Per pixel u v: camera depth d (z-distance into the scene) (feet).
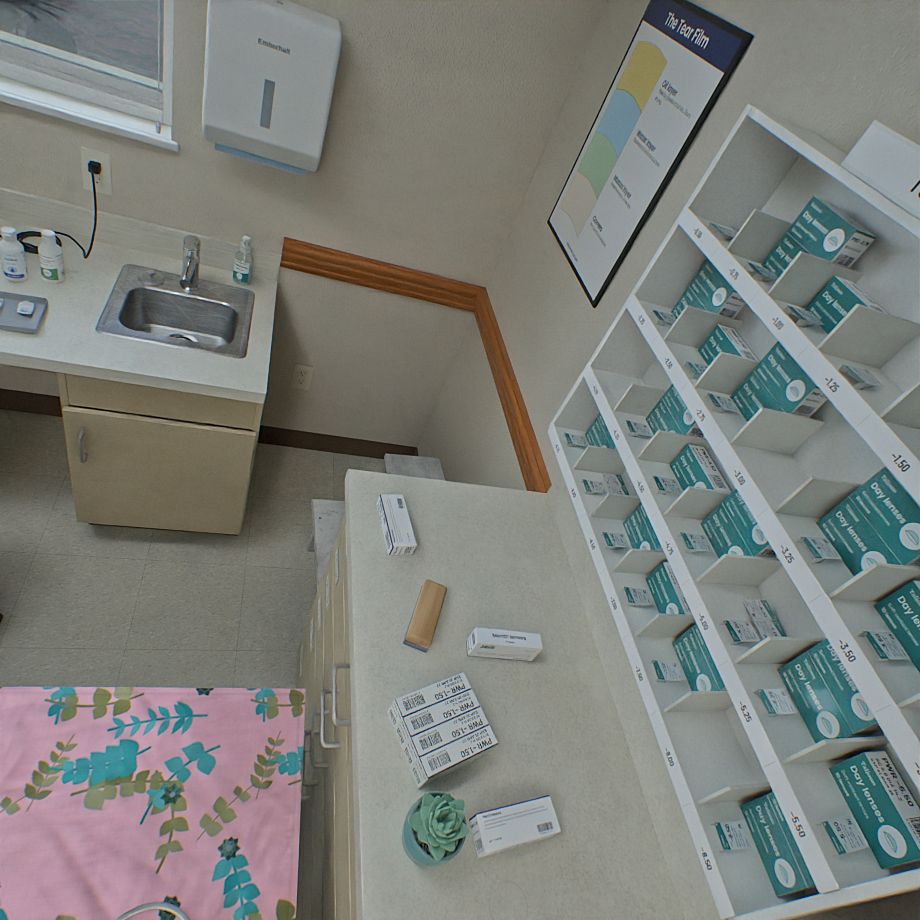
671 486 3.033
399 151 5.537
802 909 1.968
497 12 4.868
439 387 7.725
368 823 2.711
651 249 3.936
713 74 3.531
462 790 2.951
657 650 2.965
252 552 6.786
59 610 5.655
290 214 5.808
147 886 2.732
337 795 3.414
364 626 3.376
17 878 2.604
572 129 5.230
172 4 4.736
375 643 3.328
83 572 5.975
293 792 3.191
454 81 5.185
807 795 2.084
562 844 2.941
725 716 2.832
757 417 2.465
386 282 6.430
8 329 4.520
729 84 3.440
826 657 2.256
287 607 6.477
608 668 3.696
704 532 2.917
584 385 3.755
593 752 3.335
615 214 4.340
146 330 5.606
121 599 5.924
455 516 4.202
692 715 2.769
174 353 4.991
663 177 3.859
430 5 4.766
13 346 4.454
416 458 6.390
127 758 3.039
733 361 2.735
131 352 4.828
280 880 2.915
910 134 2.410
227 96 4.645
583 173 4.871
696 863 2.869
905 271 2.320
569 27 5.021
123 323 5.196
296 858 2.998
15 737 2.939
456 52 5.029
